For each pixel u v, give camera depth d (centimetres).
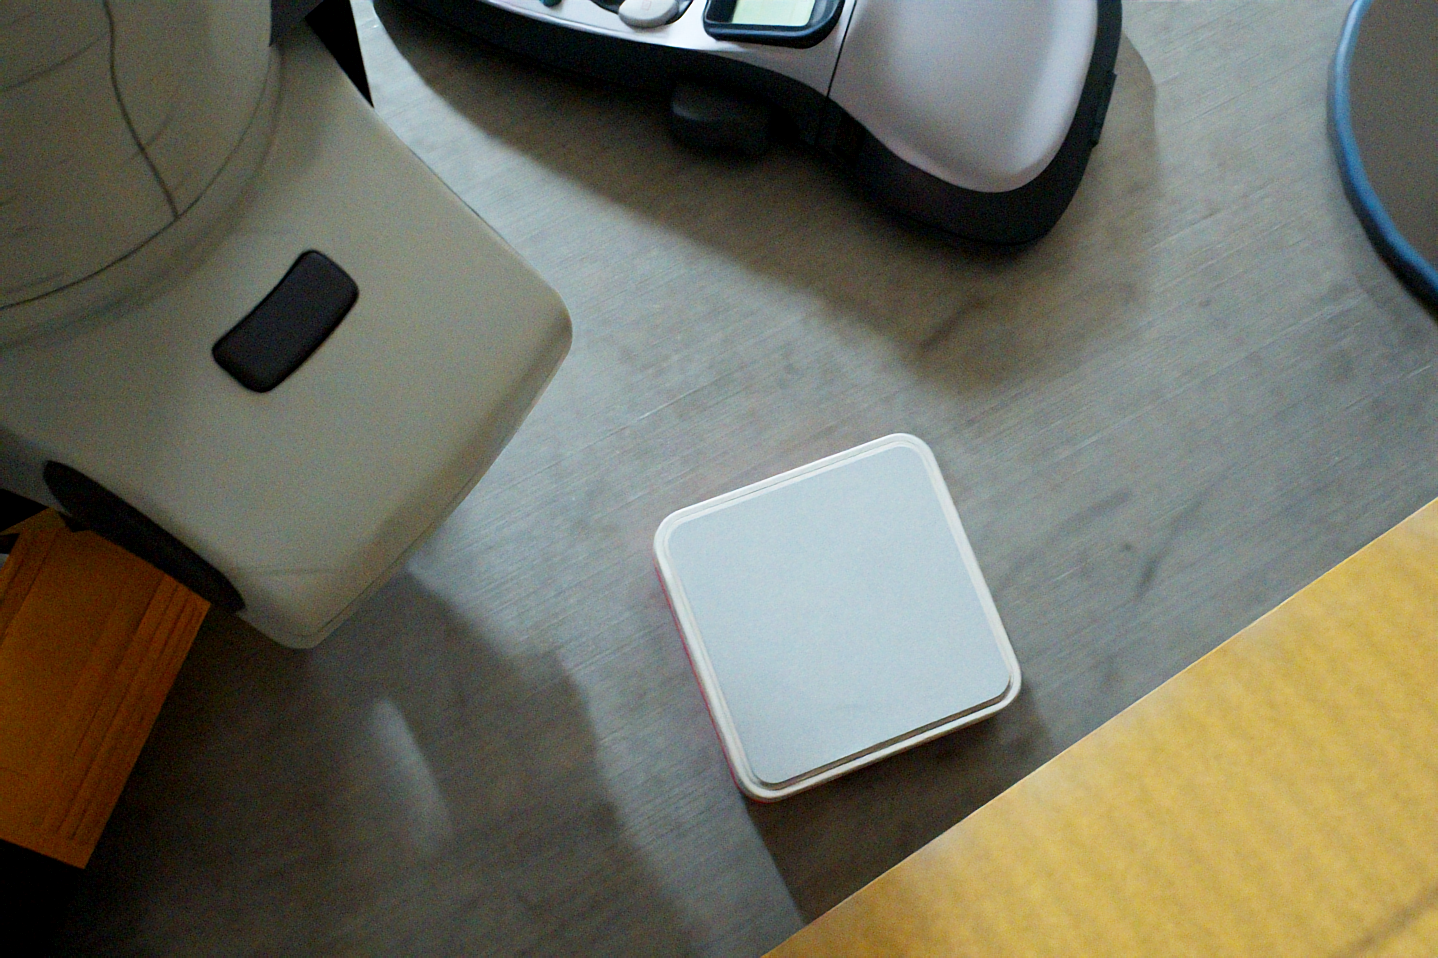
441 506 27.8
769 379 45.7
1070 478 46.0
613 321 45.6
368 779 42.1
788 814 43.1
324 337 27.3
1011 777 43.9
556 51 45.3
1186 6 49.8
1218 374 47.2
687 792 42.9
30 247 24.0
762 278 46.3
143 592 38.5
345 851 41.6
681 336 45.7
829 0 43.1
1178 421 46.8
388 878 41.6
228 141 25.8
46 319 25.3
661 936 42.0
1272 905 28.8
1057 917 29.0
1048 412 46.4
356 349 27.2
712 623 41.7
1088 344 47.0
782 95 44.8
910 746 41.7
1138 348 47.1
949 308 46.8
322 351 27.0
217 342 26.6
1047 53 45.8
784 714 41.4
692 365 45.5
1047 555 45.4
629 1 44.4
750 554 42.2
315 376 26.9
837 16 42.9
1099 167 48.3
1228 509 46.3
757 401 45.5
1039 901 29.1
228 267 26.8
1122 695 44.8
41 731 37.2
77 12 21.0
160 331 26.2
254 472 26.3
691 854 42.6
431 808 42.1
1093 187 48.1
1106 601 45.3
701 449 45.0
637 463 44.7
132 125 24.0
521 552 43.8
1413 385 47.8
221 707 42.1
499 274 28.4
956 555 42.8
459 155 46.2
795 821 43.0
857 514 42.8
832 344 46.1
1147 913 28.9
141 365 26.0
